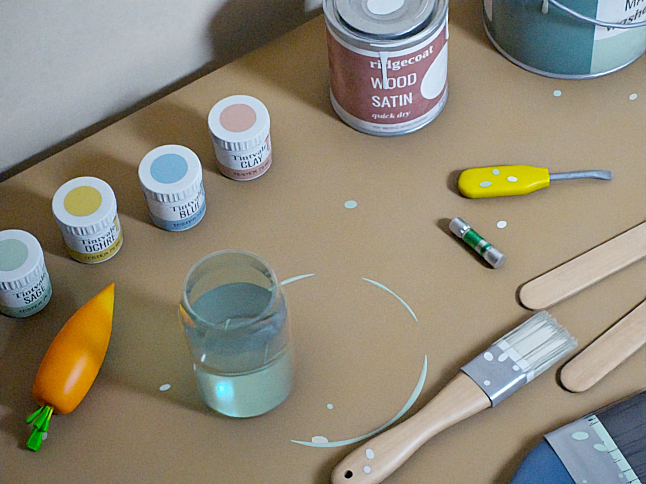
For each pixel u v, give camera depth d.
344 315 1.309
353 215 1.364
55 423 1.269
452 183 1.377
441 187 1.375
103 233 1.324
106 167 1.409
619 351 1.270
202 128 1.427
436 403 1.243
